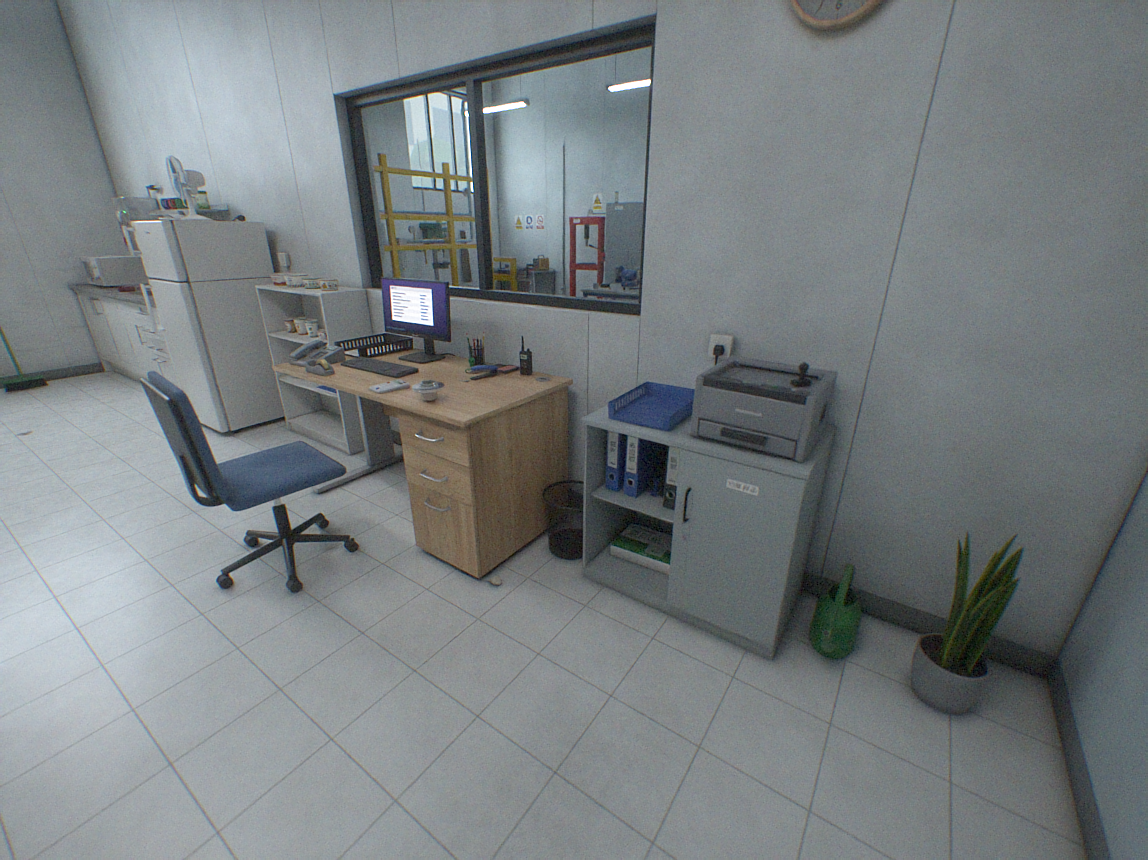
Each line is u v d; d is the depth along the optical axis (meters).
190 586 2.103
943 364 1.578
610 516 2.243
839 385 1.768
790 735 1.490
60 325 4.935
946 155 1.427
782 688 1.643
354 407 3.284
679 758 1.423
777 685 1.653
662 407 1.991
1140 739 1.122
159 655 1.762
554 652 1.779
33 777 1.371
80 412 4.097
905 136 1.465
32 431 3.708
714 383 1.603
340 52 2.670
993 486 1.601
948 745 1.464
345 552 2.328
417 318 2.597
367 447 3.043
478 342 2.553
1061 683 1.566
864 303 1.650
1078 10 1.215
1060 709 1.528
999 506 1.608
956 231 1.464
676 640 1.833
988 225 1.421
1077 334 1.385
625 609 1.982
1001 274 1.437
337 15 2.601
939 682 1.523
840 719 1.539
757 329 1.871
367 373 2.427
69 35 4.545
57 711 1.558
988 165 1.384
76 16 4.345
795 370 1.730
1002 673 1.704
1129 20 1.177
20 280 4.658
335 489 2.894
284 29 2.868
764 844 1.225
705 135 1.770
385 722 1.524
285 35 2.879
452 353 2.890
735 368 1.833
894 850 1.215
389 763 1.407
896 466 1.743
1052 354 1.427
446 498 2.065
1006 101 1.328
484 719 1.534
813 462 1.529
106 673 1.691
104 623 1.905
